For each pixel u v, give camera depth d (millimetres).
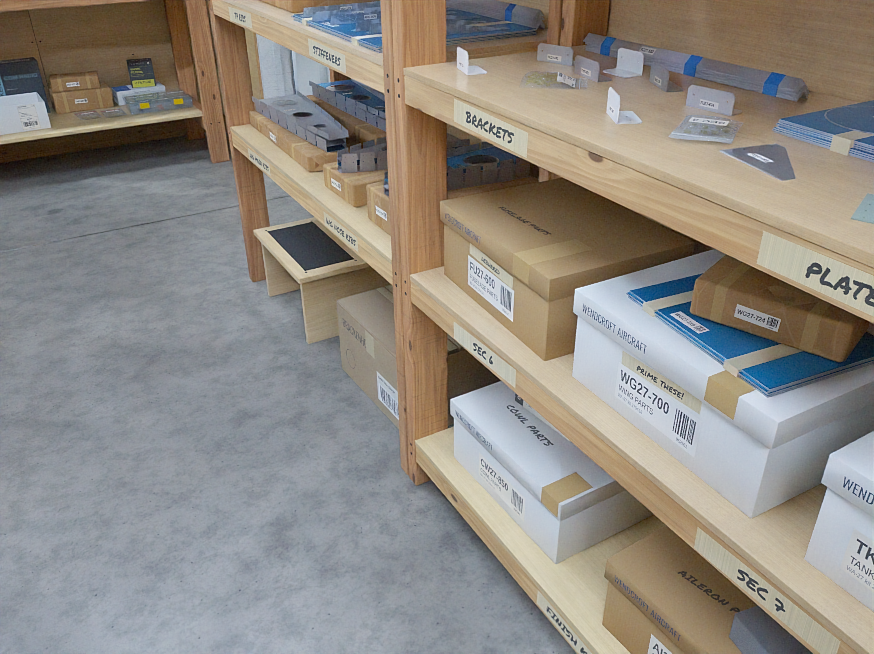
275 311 2546
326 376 2212
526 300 1256
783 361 946
